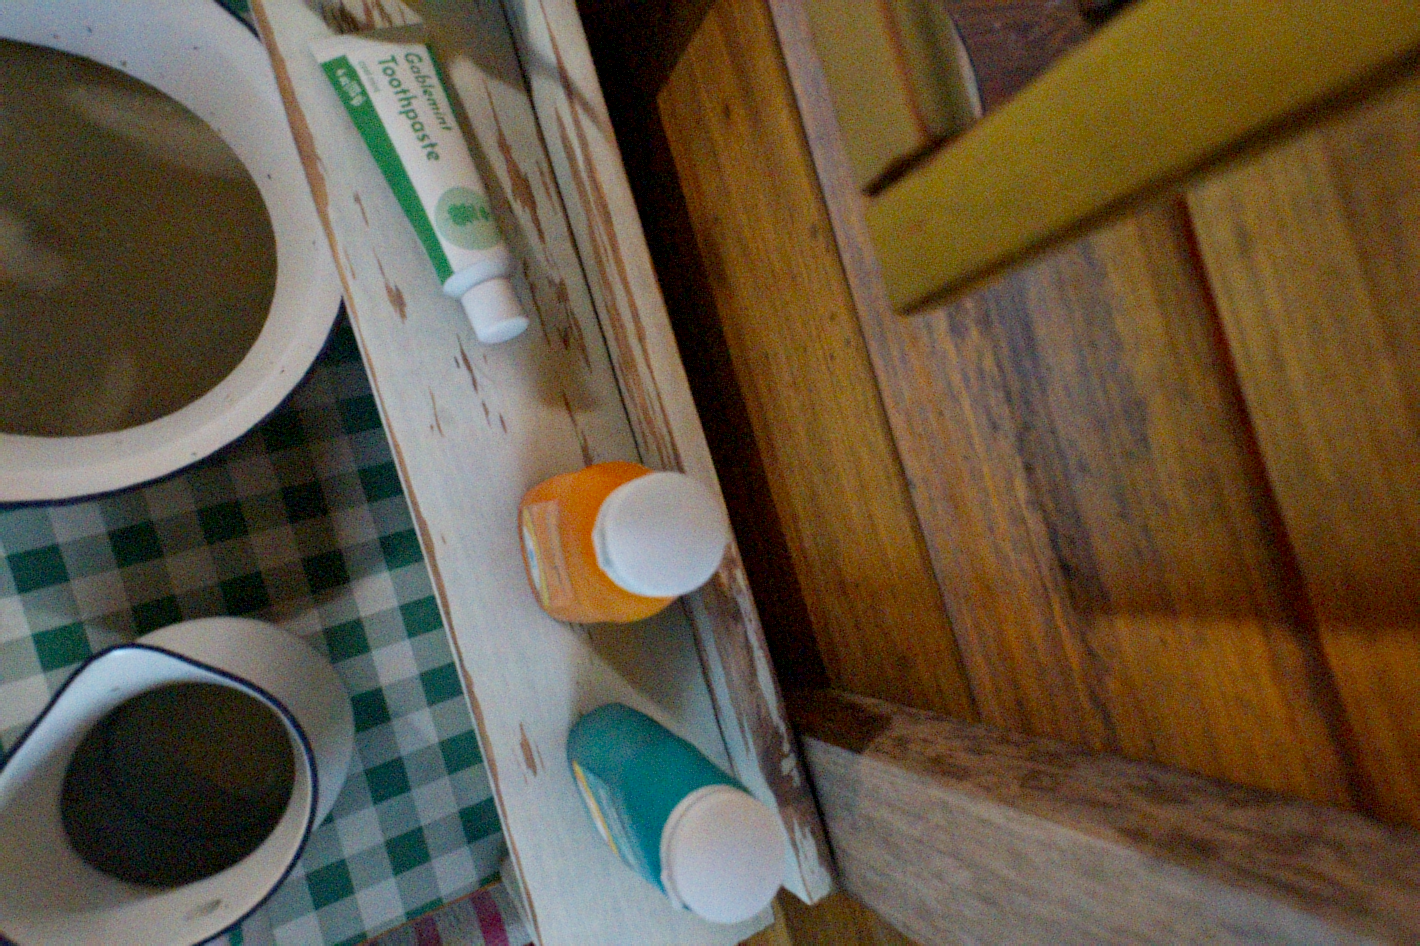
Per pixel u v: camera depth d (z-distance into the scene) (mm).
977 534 372
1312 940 227
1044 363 315
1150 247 267
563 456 485
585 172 460
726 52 447
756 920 497
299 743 431
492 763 457
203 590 616
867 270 390
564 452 485
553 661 472
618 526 313
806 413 469
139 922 422
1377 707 247
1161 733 314
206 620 545
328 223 457
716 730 499
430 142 448
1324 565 247
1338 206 222
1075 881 299
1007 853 330
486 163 487
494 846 663
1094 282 288
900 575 431
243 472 631
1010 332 325
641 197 586
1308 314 233
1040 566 344
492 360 477
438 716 658
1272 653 268
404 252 468
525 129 497
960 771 355
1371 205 216
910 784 379
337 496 650
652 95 532
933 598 412
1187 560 285
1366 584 239
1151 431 284
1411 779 246
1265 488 260
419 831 647
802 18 386
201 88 604
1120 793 302
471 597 461
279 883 415
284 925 613
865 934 582
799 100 403
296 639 559
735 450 562
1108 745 338
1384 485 229
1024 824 316
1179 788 294
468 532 464
